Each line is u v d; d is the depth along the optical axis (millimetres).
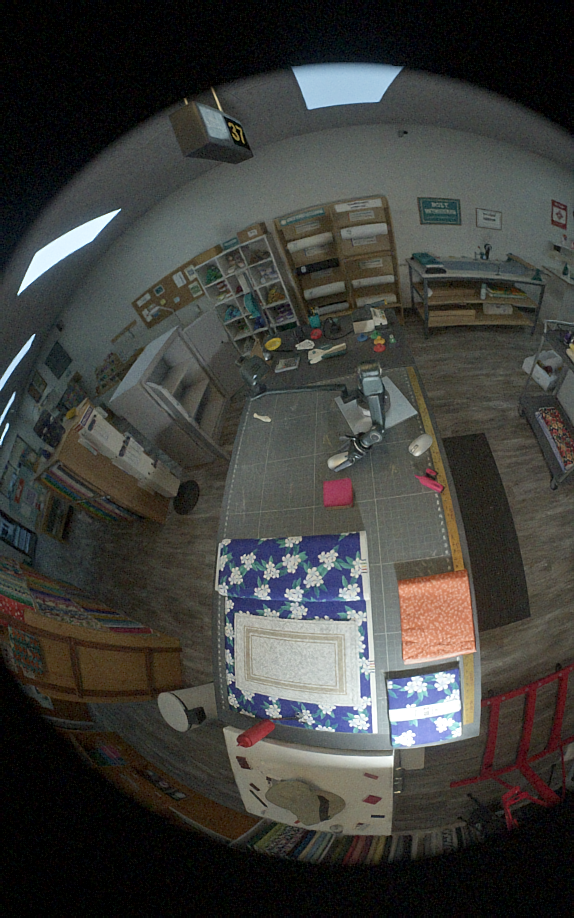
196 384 2499
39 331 1148
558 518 1443
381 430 787
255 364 680
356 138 937
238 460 1113
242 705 561
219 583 779
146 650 1087
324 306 2910
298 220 1766
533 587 1271
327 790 306
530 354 2324
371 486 915
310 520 896
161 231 1510
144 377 1488
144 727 884
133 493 1798
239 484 1043
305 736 484
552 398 1796
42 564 2441
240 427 1225
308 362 1335
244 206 1610
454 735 396
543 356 2275
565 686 706
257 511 958
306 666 629
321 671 614
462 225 1870
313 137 897
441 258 2265
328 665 622
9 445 2223
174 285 2270
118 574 1946
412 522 818
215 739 966
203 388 2401
